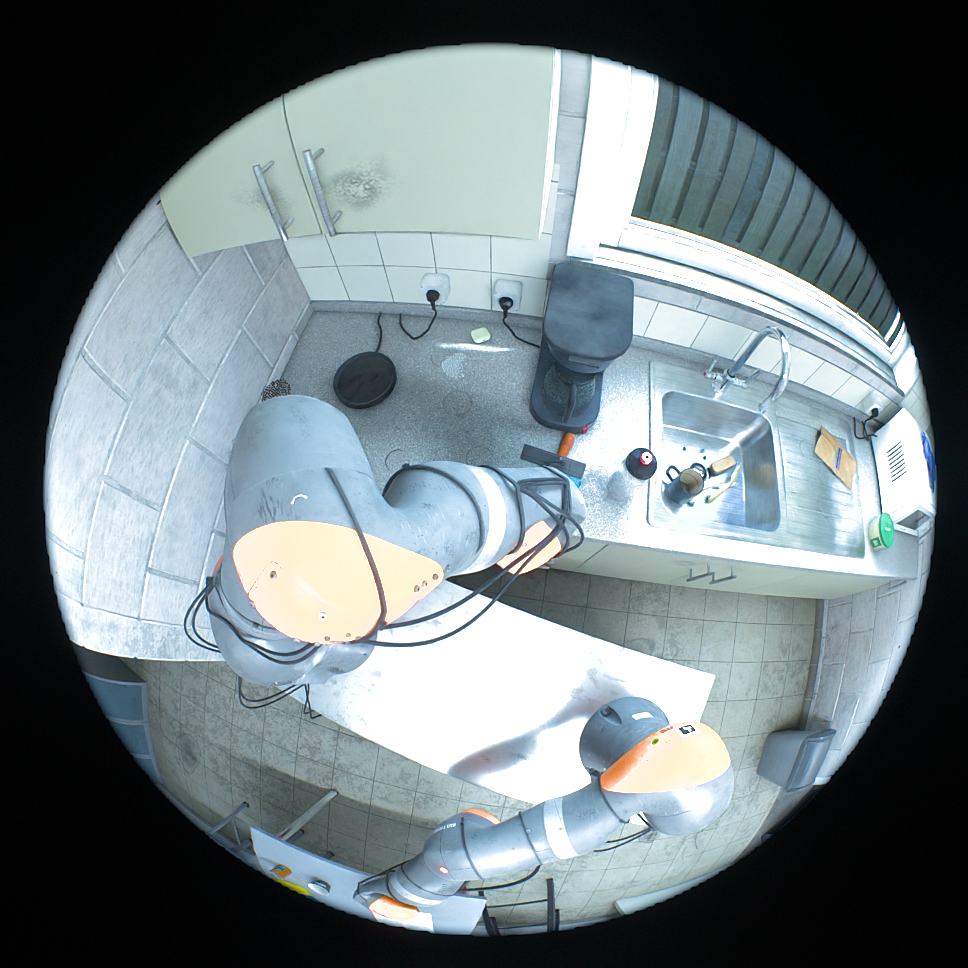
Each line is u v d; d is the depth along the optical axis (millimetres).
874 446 991
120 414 528
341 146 383
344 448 304
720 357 1064
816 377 984
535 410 997
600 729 796
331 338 1139
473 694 887
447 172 431
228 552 370
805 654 1609
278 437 276
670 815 431
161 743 1417
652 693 876
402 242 903
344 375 1071
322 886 654
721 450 1191
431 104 320
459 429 1027
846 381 931
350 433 325
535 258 900
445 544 366
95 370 424
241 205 468
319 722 1569
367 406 1043
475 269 968
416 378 1081
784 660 1611
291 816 1371
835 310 776
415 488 404
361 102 306
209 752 1456
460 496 412
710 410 1099
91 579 462
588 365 716
